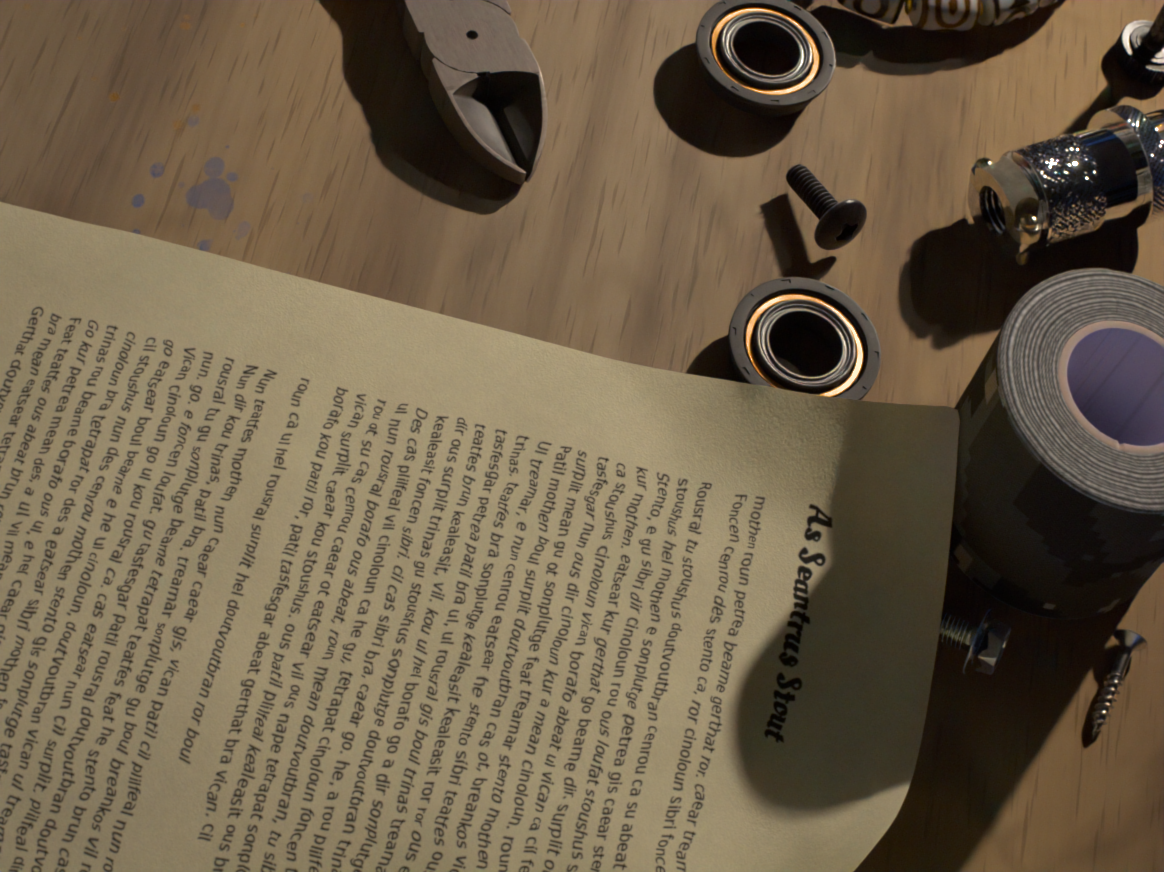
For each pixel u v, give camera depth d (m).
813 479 0.443
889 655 0.425
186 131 0.471
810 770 0.412
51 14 0.482
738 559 0.436
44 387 0.431
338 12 0.495
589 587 0.428
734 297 0.472
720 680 0.422
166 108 0.473
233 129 0.473
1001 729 0.429
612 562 0.431
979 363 0.474
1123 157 0.476
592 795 0.406
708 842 0.404
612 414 0.448
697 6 0.513
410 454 0.436
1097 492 0.399
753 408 0.448
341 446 0.434
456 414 0.443
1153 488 0.401
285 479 0.429
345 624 0.415
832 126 0.501
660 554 0.434
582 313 0.463
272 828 0.392
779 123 0.499
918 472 0.434
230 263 0.452
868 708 0.419
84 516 0.417
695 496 0.442
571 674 0.418
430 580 0.423
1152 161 0.474
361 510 0.428
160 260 0.450
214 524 0.421
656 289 0.470
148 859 0.386
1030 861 0.416
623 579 0.430
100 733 0.396
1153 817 0.425
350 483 0.431
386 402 0.441
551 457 0.441
